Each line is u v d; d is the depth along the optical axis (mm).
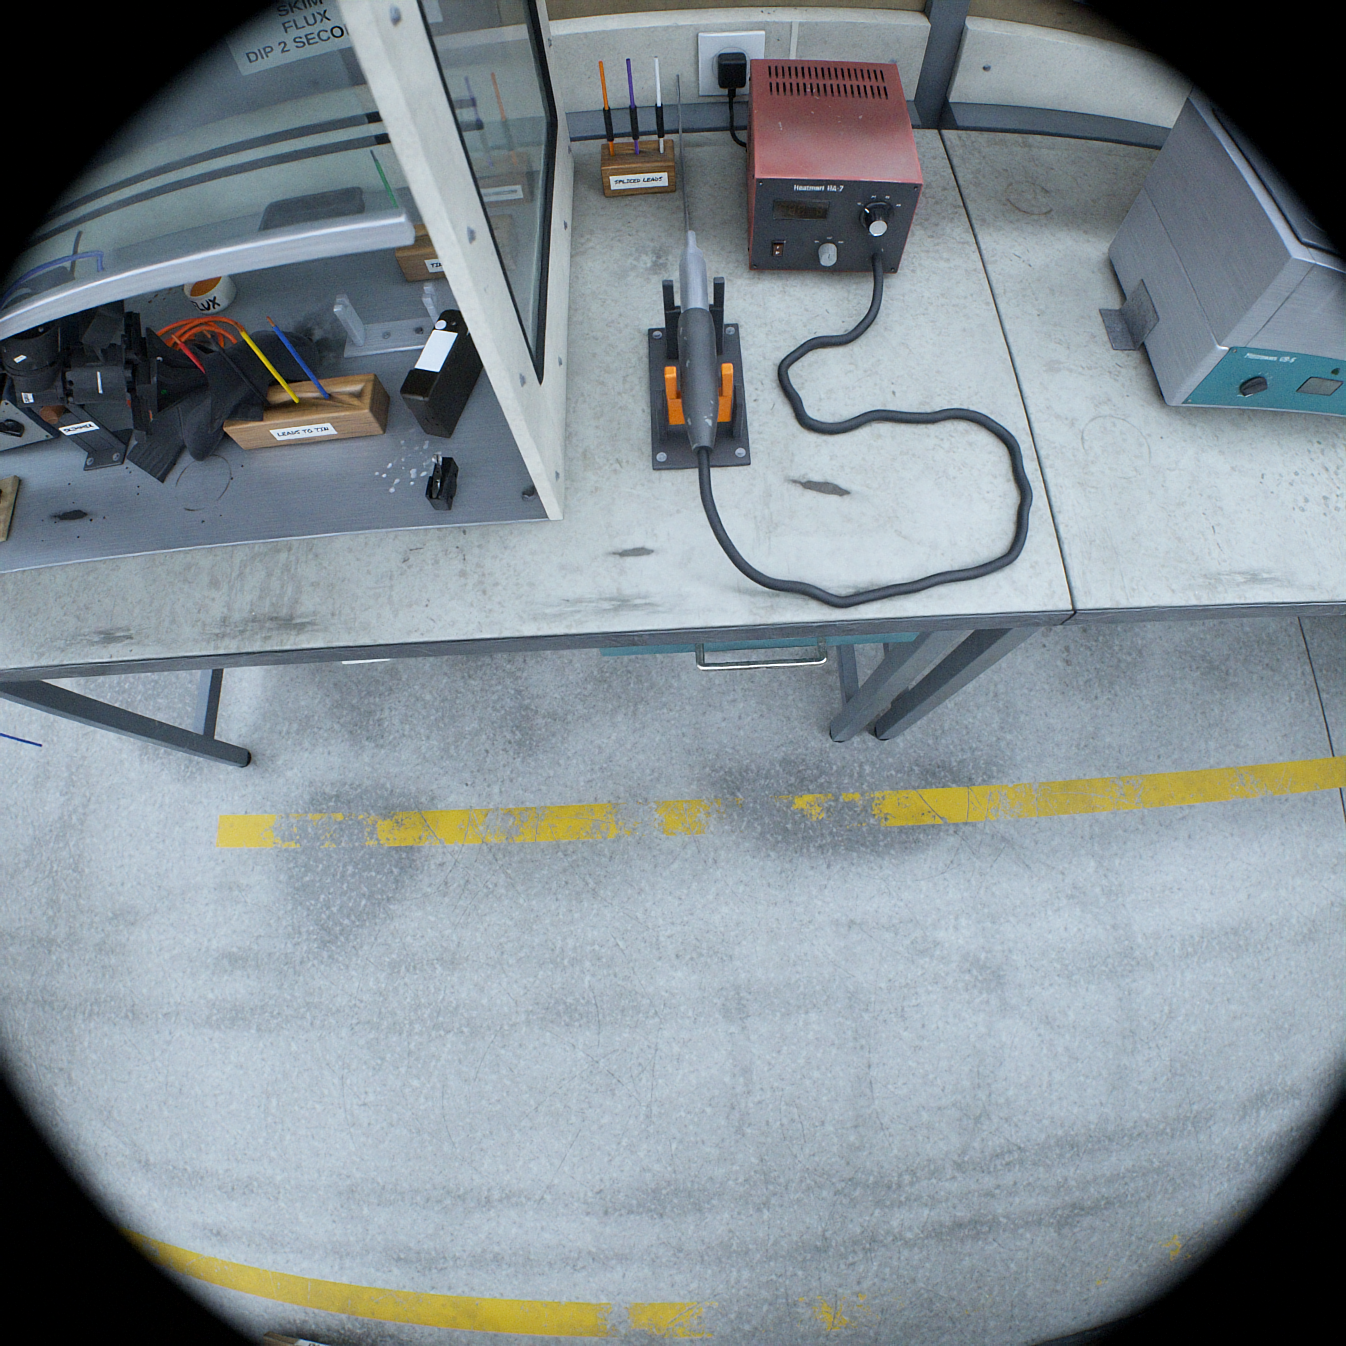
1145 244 665
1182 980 1329
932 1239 1216
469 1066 1346
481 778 1514
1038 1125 1267
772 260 734
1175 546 642
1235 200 515
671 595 647
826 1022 1346
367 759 1536
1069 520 654
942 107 857
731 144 823
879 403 699
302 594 663
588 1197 1267
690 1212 1253
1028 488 653
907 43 758
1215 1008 1308
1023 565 642
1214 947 1344
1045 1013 1329
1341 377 600
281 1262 1232
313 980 1402
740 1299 1200
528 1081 1334
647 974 1386
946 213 777
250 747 1555
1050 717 1502
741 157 815
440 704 1566
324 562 672
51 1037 1369
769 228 693
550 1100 1323
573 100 831
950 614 633
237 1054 1360
